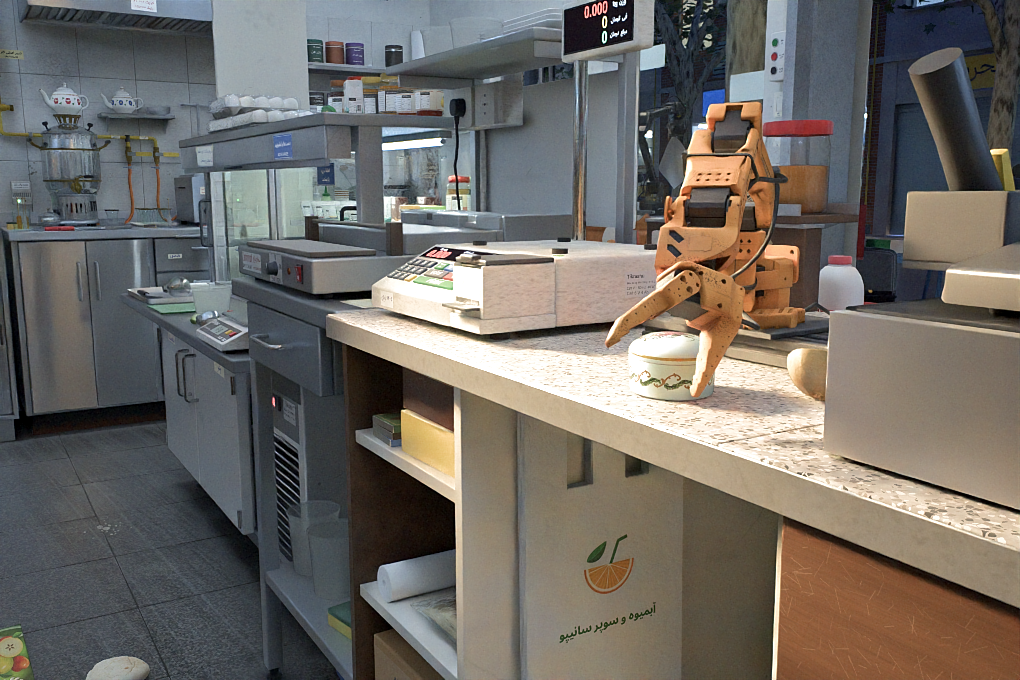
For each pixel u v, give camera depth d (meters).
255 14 3.417
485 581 1.148
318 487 2.156
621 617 1.232
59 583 2.620
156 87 4.733
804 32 3.064
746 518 1.368
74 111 4.302
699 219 0.786
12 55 4.400
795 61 3.063
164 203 4.827
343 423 2.165
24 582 2.629
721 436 0.710
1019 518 0.536
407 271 1.380
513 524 1.158
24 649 1.970
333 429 2.155
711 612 1.358
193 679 2.104
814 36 3.079
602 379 0.921
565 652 1.191
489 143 2.154
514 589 1.172
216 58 3.369
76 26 4.508
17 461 3.782
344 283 1.575
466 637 1.145
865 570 0.590
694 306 0.742
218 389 2.649
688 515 1.308
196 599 2.509
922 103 0.656
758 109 0.887
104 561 2.769
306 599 1.904
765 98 3.281
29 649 2.251
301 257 1.593
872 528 0.574
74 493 3.382
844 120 3.197
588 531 1.187
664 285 0.728
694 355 0.821
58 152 4.233
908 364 0.591
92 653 2.227
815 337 0.987
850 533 0.589
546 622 1.170
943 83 0.636
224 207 3.457
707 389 0.836
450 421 1.177
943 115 0.649
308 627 1.799
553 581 1.168
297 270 1.588
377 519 1.473
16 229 4.213
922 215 0.700
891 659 0.579
